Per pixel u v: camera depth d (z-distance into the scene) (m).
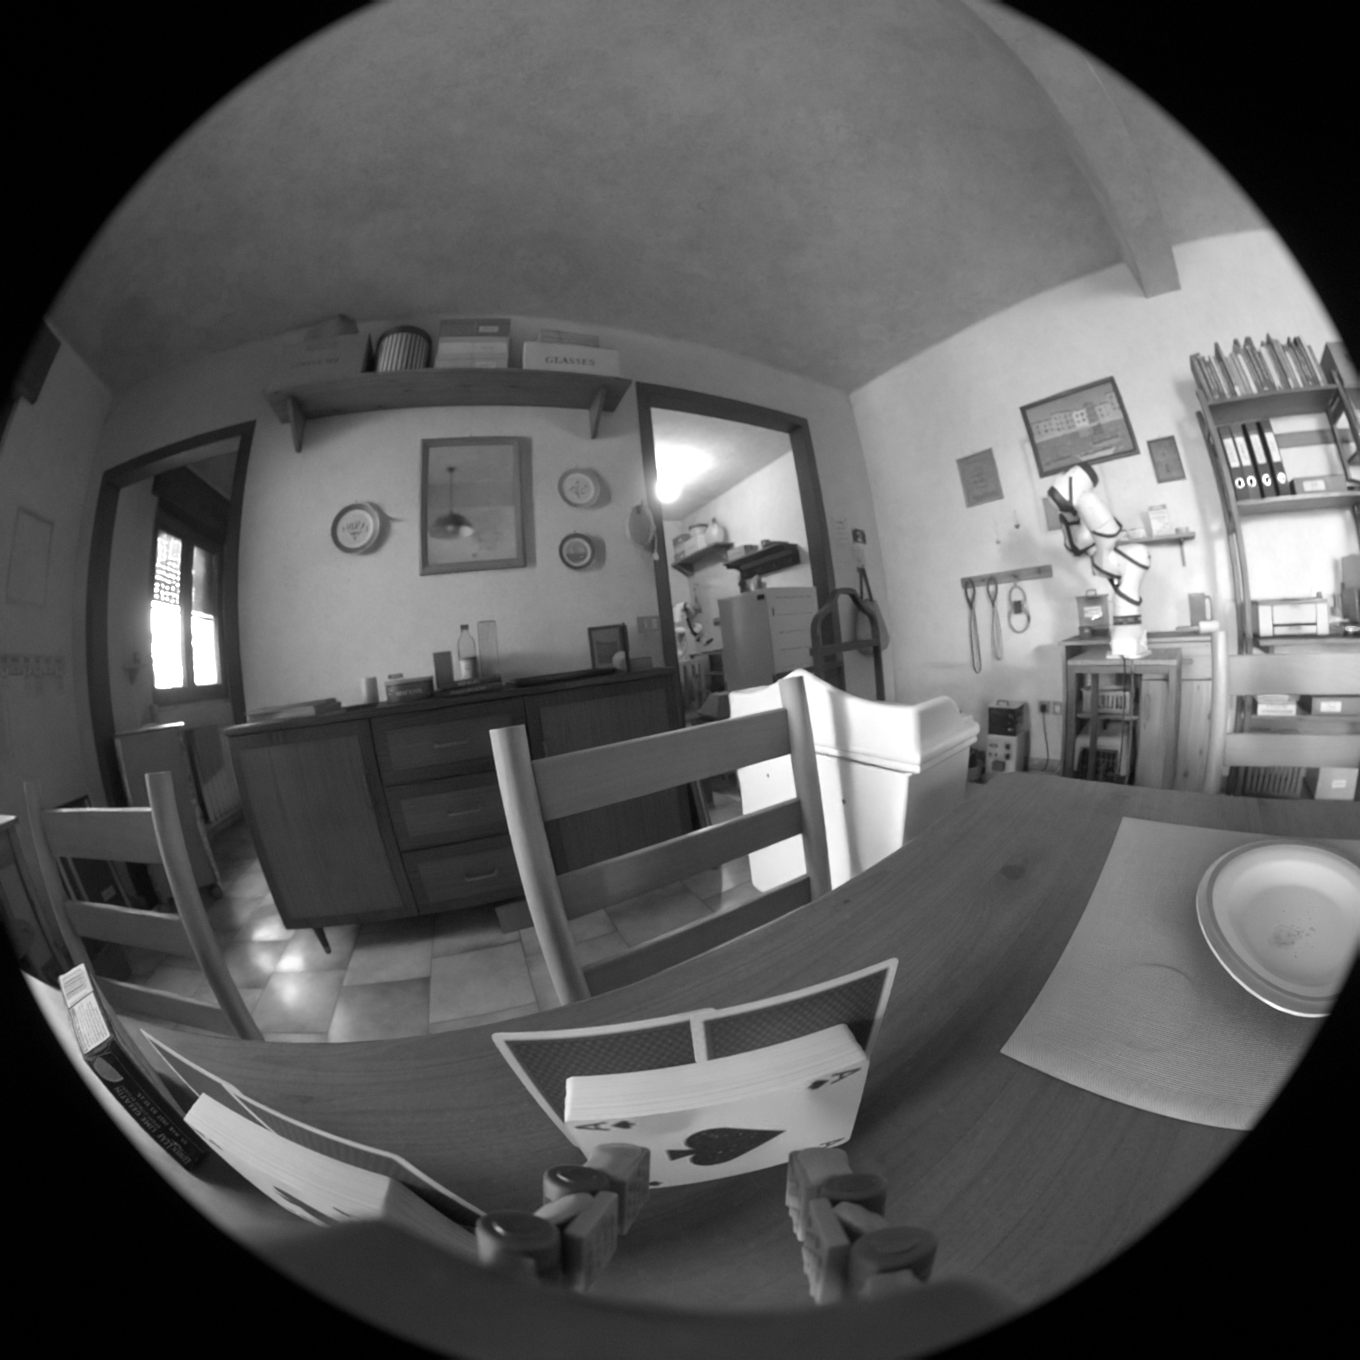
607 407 1.845
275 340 1.049
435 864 1.139
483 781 1.230
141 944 0.128
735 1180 0.077
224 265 0.479
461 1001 0.885
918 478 2.414
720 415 2.297
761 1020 0.093
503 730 0.347
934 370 2.080
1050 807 0.295
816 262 1.435
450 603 1.579
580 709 1.382
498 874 1.234
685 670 5.163
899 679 2.812
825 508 2.551
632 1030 0.088
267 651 1.200
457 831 1.182
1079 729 1.626
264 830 0.865
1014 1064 0.092
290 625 1.252
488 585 1.652
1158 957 0.094
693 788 1.603
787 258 1.421
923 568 2.517
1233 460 0.593
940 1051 0.116
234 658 1.114
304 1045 0.107
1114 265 0.782
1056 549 1.702
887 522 2.710
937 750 0.447
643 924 1.304
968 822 0.318
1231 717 0.875
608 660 1.798
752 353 2.244
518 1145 0.090
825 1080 0.081
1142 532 1.191
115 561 0.859
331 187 0.490
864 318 1.847
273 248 0.587
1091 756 1.277
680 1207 0.066
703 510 5.424
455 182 0.740
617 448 1.913
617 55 0.346
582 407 1.807
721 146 0.787
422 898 1.109
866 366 2.355
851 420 2.736
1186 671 0.915
